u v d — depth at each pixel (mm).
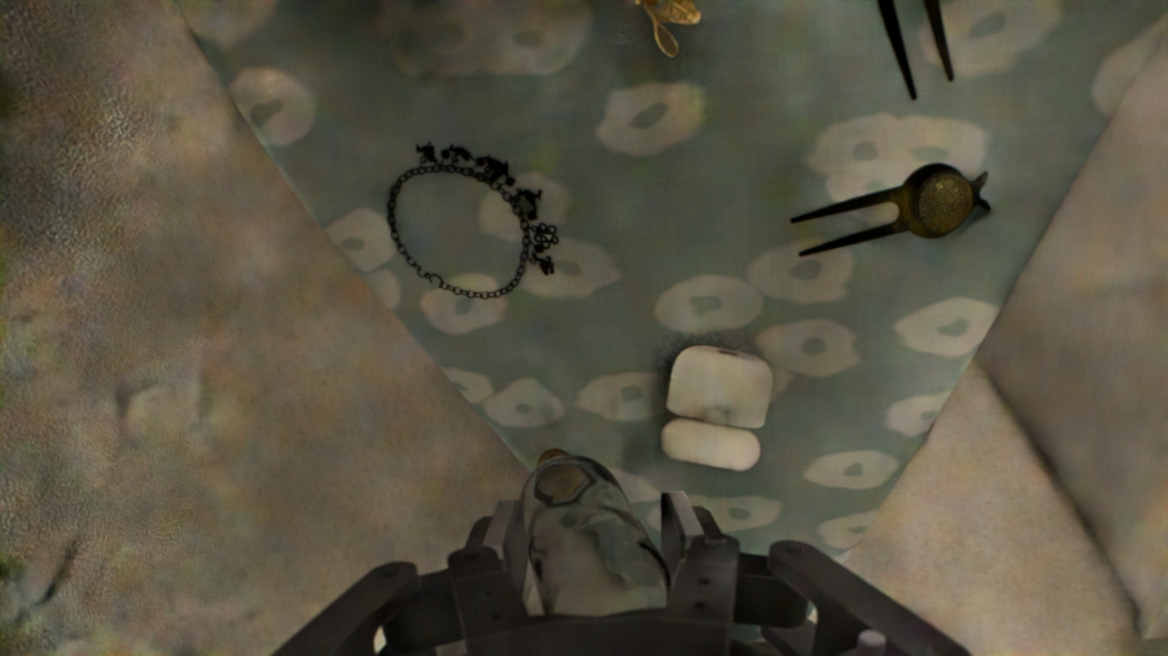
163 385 219
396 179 211
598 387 280
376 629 111
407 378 415
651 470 314
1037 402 653
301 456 311
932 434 736
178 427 229
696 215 215
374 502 380
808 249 218
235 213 247
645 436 298
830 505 316
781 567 131
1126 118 400
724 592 107
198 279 231
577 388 281
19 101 167
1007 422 732
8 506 161
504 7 164
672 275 235
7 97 164
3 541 160
